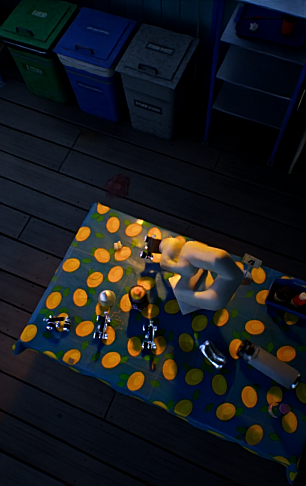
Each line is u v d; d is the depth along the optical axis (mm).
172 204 2900
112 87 2822
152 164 3027
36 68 2954
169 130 2972
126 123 3169
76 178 3004
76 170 3027
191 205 2892
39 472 2308
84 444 2355
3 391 2476
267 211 2855
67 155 3086
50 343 1833
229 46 2875
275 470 2275
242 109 2734
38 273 2744
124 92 3040
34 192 2972
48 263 2768
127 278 1931
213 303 1422
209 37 2877
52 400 2449
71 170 3028
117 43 2685
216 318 1849
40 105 3257
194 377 1760
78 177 3004
